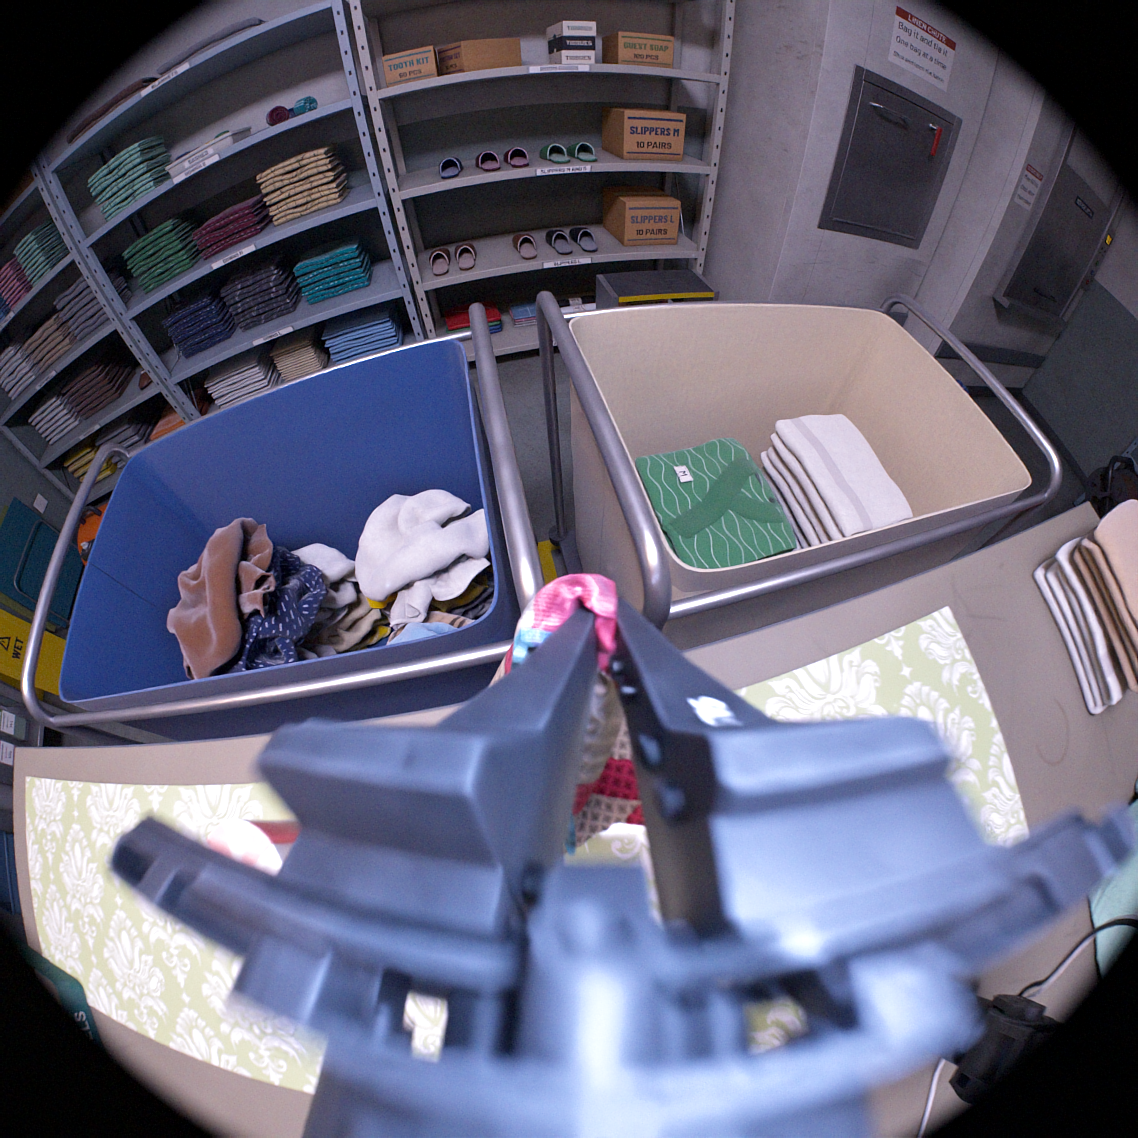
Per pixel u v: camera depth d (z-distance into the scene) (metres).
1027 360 1.569
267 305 1.334
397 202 1.087
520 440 1.620
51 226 0.557
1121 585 0.218
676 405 0.857
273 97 0.772
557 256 1.453
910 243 1.181
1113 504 0.723
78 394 1.154
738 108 1.033
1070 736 0.252
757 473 0.771
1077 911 0.150
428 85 0.760
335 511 0.880
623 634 0.090
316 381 0.606
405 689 0.498
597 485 0.713
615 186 1.472
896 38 0.425
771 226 1.234
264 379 1.625
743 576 0.428
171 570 0.660
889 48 0.471
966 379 1.707
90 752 0.275
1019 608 0.332
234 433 0.627
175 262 0.986
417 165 1.256
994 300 1.214
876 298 1.453
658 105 1.179
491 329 1.785
